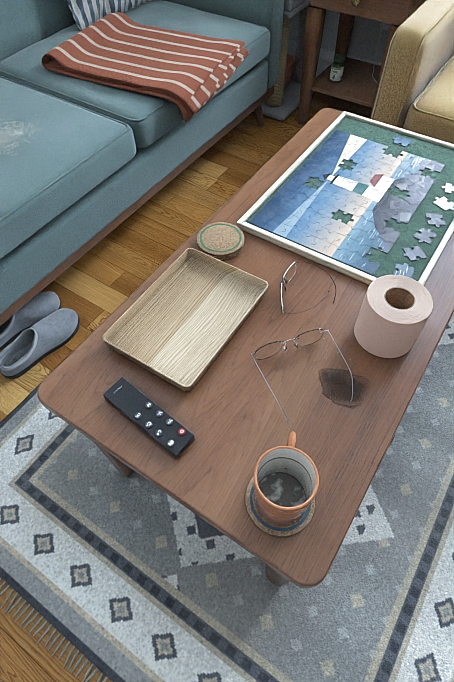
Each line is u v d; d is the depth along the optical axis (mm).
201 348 811
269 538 630
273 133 1999
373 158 1121
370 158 1122
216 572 992
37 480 1117
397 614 943
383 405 745
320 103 2140
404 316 724
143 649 914
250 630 930
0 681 894
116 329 822
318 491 666
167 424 708
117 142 1253
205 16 1686
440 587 970
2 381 1289
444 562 997
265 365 793
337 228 976
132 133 1293
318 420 731
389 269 908
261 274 918
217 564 1002
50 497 1092
